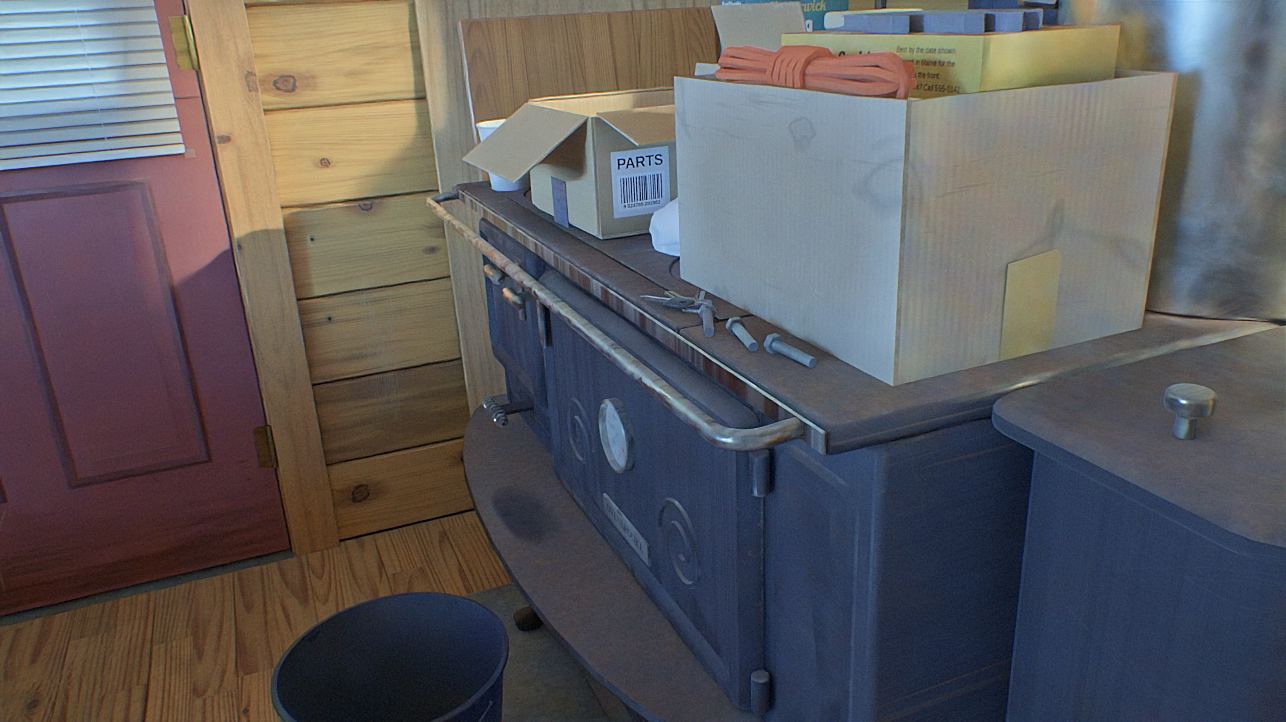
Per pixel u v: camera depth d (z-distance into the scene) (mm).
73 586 1865
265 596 1872
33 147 1597
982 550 676
